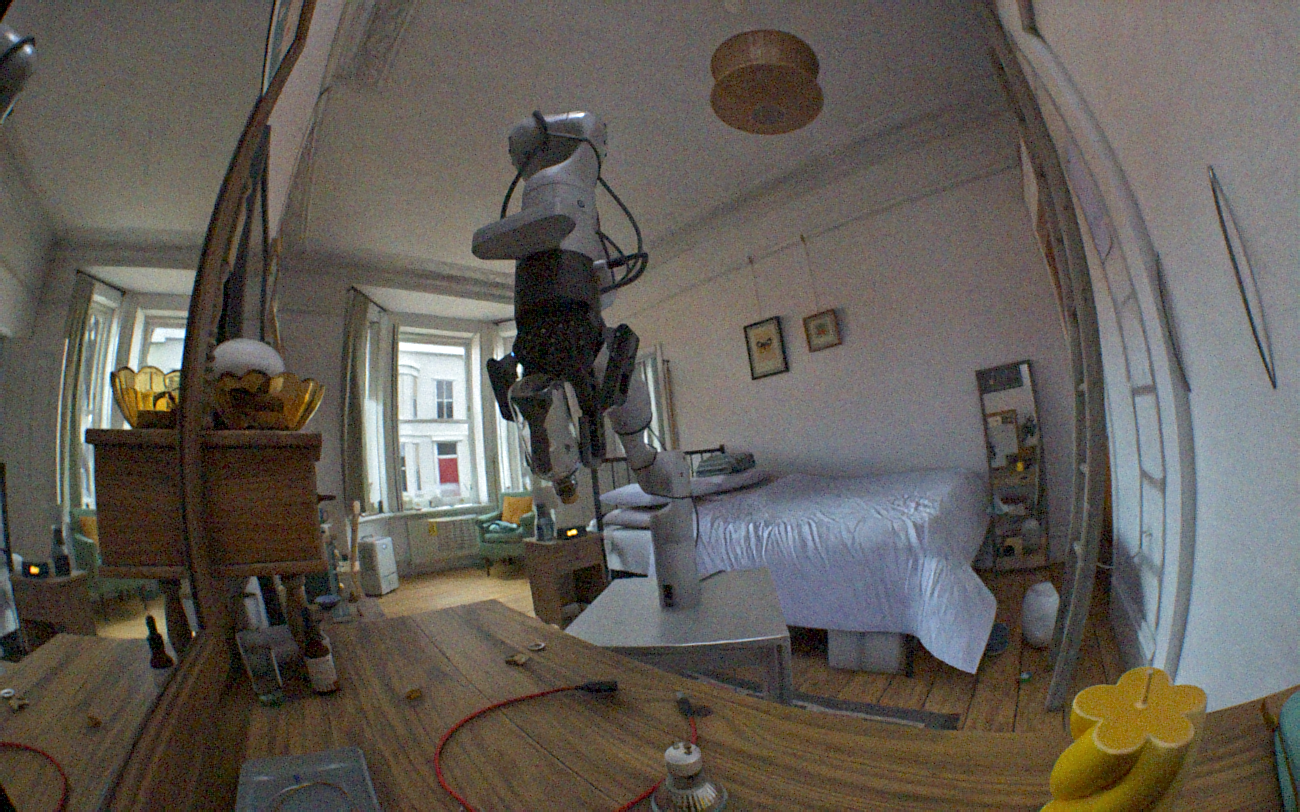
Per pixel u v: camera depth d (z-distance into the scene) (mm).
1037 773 138
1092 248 1011
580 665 442
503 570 4050
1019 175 2009
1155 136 389
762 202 3357
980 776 161
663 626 754
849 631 1513
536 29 1568
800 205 3180
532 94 2015
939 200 2423
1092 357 828
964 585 1150
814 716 290
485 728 297
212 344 264
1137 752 57
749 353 3483
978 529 1775
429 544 3915
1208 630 351
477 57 1649
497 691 371
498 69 1770
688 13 1600
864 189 2803
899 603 1345
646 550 2297
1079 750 81
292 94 653
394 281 3598
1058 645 980
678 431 4042
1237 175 180
